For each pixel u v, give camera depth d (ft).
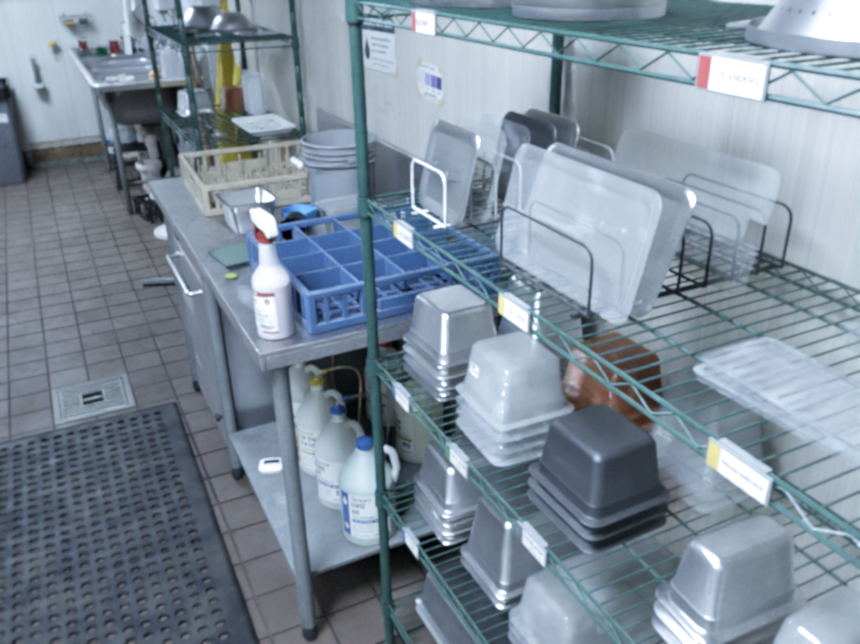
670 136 4.662
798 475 4.322
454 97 6.959
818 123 3.757
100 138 22.680
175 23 18.474
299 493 6.246
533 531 3.919
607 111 5.130
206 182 9.390
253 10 12.218
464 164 4.387
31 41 21.010
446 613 6.078
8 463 9.357
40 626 7.099
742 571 3.071
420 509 5.889
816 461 2.450
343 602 7.340
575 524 3.832
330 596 7.411
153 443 9.678
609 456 3.672
